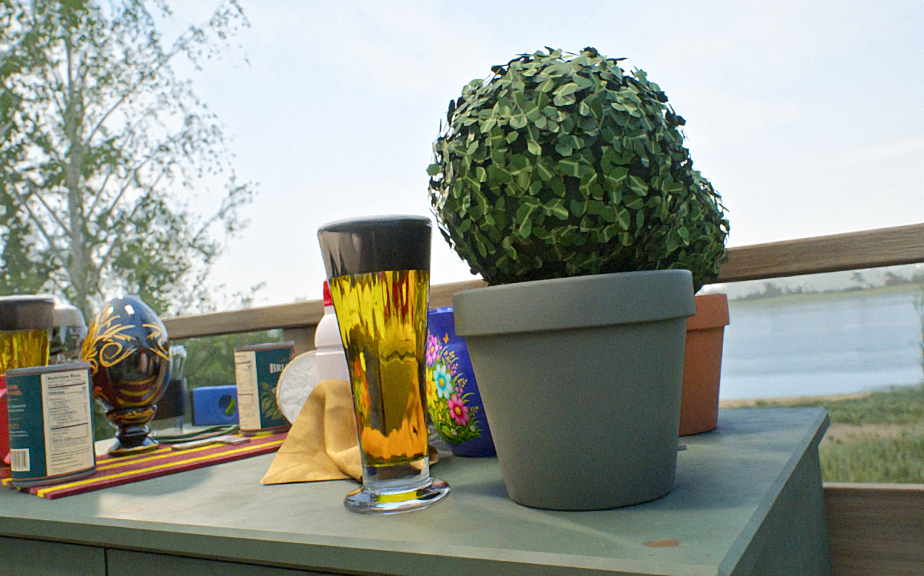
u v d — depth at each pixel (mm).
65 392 650
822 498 682
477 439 597
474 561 364
